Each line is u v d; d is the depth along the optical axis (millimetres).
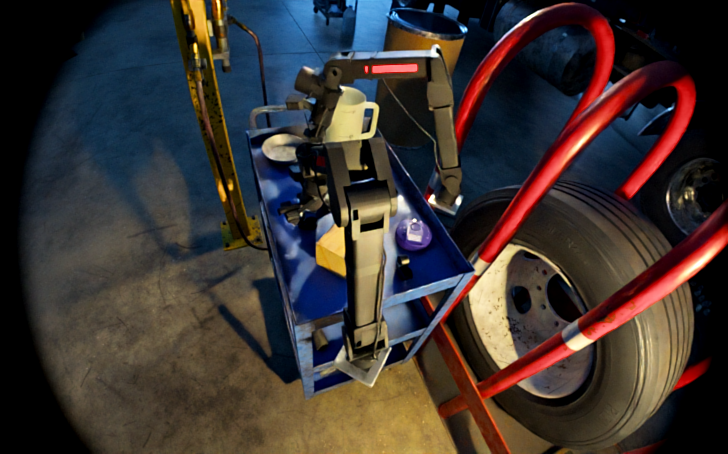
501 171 2596
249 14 4277
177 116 2463
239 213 1639
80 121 2283
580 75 2763
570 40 2601
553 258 929
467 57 4256
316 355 989
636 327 711
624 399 756
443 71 676
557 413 1004
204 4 1011
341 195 412
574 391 948
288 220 759
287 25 4117
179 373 1299
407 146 2576
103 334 1333
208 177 2071
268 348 1437
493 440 994
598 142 3276
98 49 3182
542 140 3059
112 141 2174
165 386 1254
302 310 716
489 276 1373
